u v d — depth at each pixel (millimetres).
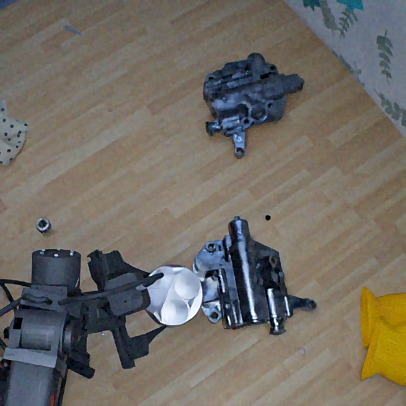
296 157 1182
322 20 1187
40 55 1232
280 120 1198
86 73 1222
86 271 1136
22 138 1186
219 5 1257
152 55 1230
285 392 1089
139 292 756
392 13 984
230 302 1076
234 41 1237
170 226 1153
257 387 1091
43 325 689
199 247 1144
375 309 1092
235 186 1169
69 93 1212
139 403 1086
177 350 1105
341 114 1202
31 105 1207
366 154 1184
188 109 1203
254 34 1241
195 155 1182
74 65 1226
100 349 1106
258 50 1232
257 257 1090
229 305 1072
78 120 1199
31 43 1238
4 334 1022
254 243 1094
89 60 1228
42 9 1257
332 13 1141
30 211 1160
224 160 1180
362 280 1131
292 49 1234
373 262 1138
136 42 1237
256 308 1059
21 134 1188
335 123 1197
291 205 1161
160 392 1090
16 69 1225
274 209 1159
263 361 1101
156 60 1227
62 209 1161
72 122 1198
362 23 1079
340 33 1163
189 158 1181
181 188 1168
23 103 1208
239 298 1078
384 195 1166
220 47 1234
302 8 1221
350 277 1132
